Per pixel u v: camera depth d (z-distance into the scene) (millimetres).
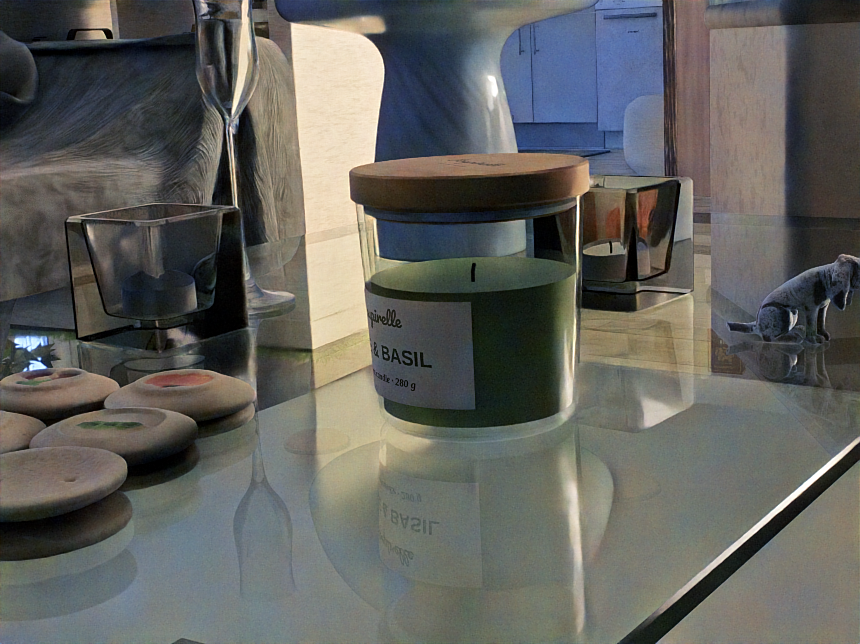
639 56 6803
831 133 1363
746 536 429
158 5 2481
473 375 530
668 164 4090
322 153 2310
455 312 524
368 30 972
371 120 2446
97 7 2829
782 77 1378
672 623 383
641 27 6765
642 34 6769
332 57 2320
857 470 924
